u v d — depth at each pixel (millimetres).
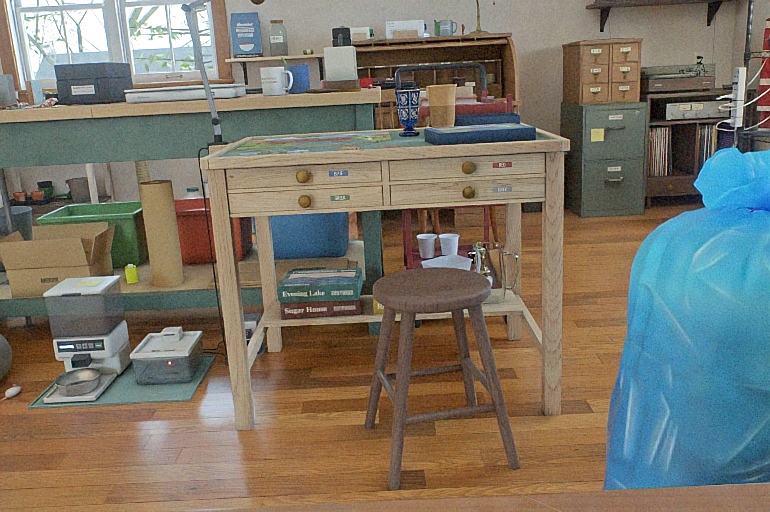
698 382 1206
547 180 1793
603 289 3023
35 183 4964
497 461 1748
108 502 1663
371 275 2575
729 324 1162
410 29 4412
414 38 4322
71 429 2031
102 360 2356
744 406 1175
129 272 2764
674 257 1224
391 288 1698
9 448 1941
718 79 4797
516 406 2025
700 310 1187
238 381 1931
